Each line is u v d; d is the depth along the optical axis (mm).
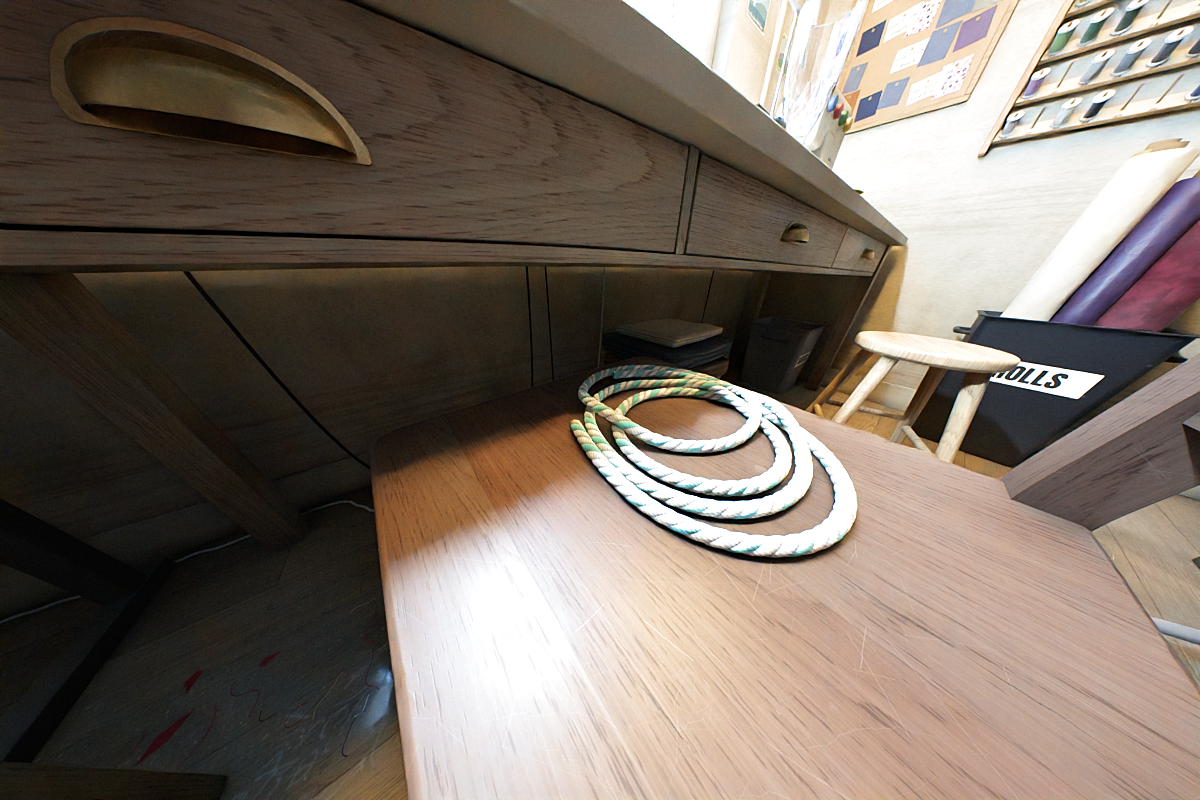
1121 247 615
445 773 77
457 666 99
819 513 164
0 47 81
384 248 164
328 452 664
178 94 91
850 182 1118
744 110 236
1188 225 548
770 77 991
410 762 79
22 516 367
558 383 347
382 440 231
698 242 337
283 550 572
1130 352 619
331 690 379
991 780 74
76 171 97
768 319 1432
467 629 110
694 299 1326
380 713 361
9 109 86
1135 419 134
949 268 972
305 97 114
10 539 354
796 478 179
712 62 886
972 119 836
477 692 93
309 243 144
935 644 104
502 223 197
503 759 79
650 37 163
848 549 142
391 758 326
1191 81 584
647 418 269
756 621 113
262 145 119
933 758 78
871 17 927
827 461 197
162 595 484
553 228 221
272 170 125
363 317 593
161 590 492
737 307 1633
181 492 529
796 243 505
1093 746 79
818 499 174
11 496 407
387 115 139
